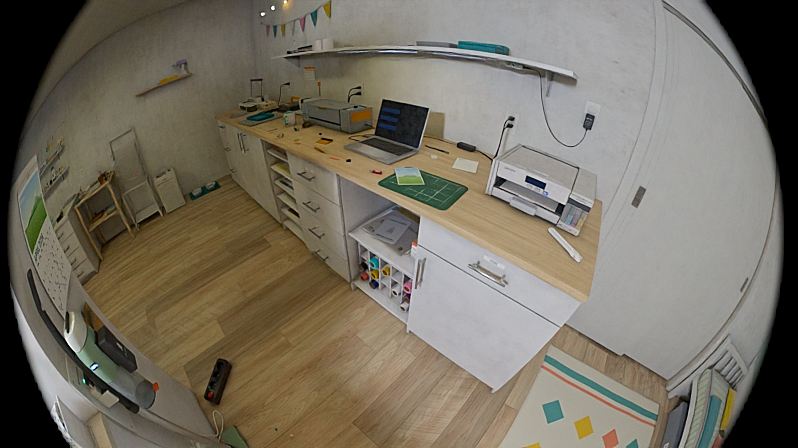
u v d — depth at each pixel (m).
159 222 2.187
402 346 1.387
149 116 1.848
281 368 1.225
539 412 1.038
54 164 0.770
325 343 1.374
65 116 0.692
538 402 1.083
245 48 2.354
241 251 1.922
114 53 0.990
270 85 2.536
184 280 1.621
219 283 1.643
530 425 0.988
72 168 1.120
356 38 1.484
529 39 0.869
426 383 1.216
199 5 1.545
